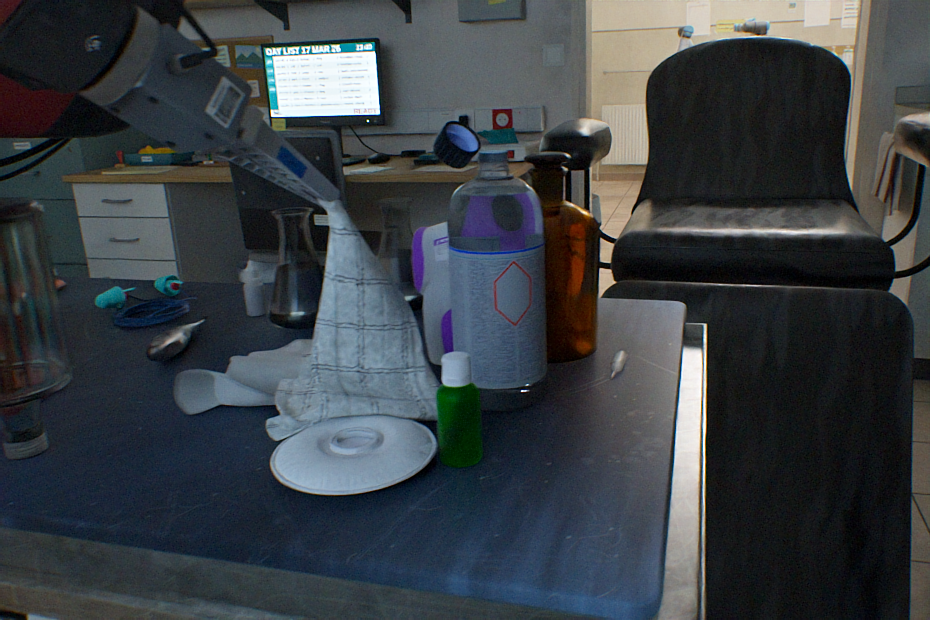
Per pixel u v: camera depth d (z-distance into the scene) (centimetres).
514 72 304.8
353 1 313.9
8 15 40.8
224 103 51.4
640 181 749.7
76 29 43.0
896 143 177.2
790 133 204.3
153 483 57.0
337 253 63.6
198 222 307.0
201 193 308.1
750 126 208.3
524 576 44.8
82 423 67.8
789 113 207.5
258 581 49.7
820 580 126.0
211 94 50.6
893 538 125.8
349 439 59.9
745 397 136.2
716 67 221.2
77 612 51.0
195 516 52.4
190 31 337.3
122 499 54.9
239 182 263.7
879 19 265.0
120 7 44.7
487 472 56.7
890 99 272.2
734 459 134.1
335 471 54.2
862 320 134.8
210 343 87.8
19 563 55.6
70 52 43.5
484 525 50.0
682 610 49.9
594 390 70.7
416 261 74.4
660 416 64.8
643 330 86.5
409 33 311.5
